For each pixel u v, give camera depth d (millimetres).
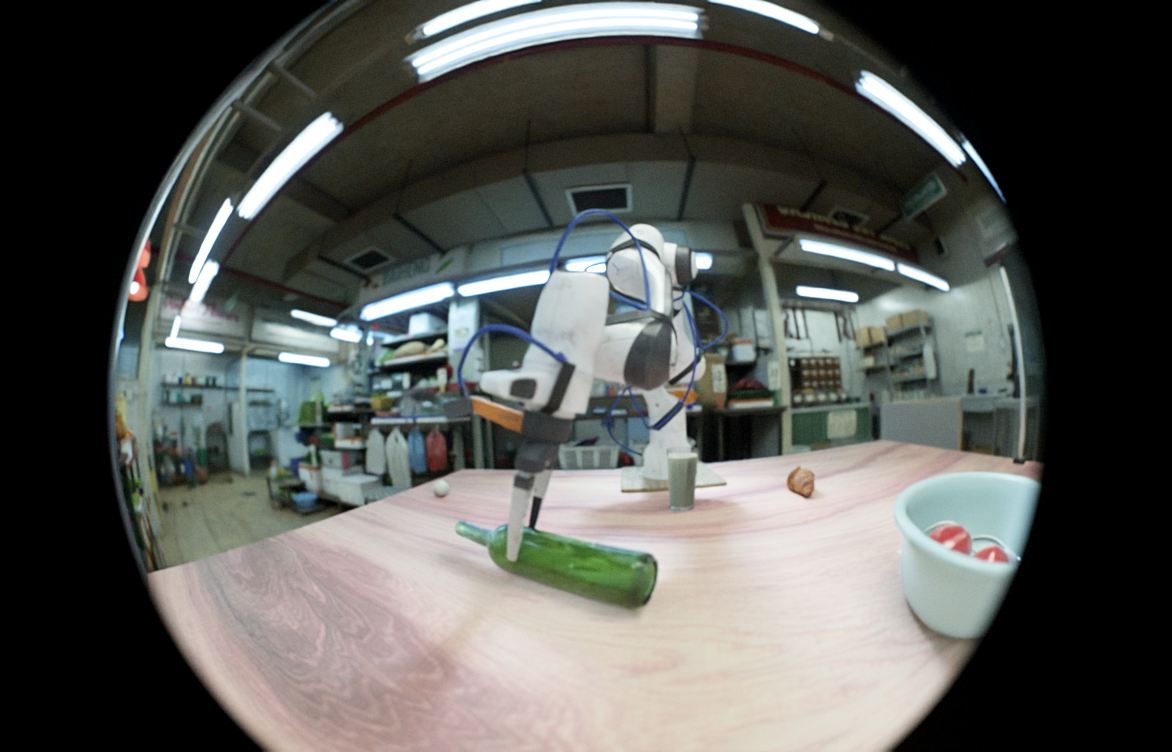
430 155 2005
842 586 214
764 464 927
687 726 112
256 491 2277
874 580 190
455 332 2866
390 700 120
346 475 2422
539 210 2338
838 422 2194
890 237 1684
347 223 2154
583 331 347
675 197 2126
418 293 2587
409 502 707
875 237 1739
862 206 1479
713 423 4110
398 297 2591
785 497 574
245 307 2689
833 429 2204
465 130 1792
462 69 901
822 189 1484
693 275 663
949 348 1413
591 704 152
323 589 250
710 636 218
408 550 430
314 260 2235
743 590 285
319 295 3051
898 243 1659
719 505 610
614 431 4365
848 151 1352
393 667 163
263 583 194
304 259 2269
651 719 128
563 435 369
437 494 757
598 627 262
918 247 1550
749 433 2708
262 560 245
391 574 340
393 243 2431
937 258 1268
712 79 1180
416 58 634
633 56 1085
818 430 2237
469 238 2667
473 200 2057
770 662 154
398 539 469
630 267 517
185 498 1080
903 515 159
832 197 1561
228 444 2961
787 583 268
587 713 141
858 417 2147
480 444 2857
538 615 287
